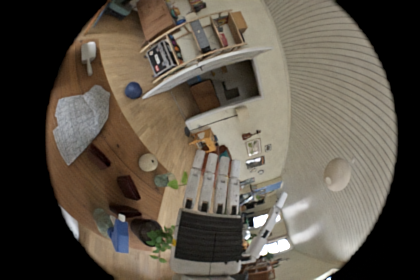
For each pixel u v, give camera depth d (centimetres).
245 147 313.6
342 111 71.3
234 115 250.0
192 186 11.7
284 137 297.4
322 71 81.8
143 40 104.8
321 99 111.9
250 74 358.9
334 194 91.6
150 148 120.6
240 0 73.8
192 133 274.8
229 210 11.1
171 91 214.6
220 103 415.8
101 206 10.1
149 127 127.7
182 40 138.1
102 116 17.4
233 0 75.1
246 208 508.8
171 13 70.7
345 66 34.3
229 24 113.3
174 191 138.6
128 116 90.8
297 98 186.8
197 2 69.4
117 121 26.6
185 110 272.9
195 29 100.1
